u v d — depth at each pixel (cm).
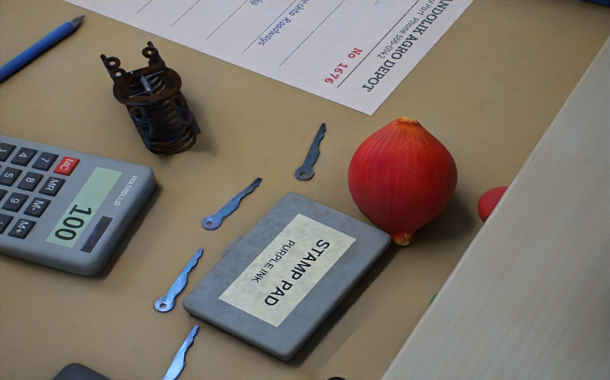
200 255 83.5
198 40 97.1
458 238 83.6
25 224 83.7
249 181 87.6
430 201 80.1
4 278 83.2
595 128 64.0
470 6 98.2
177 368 77.9
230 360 78.3
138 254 83.9
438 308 57.3
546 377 54.7
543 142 63.5
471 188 86.3
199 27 98.0
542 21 96.8
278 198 86.5
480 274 58.4
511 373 54.9
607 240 59.4
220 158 89.1
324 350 78.4
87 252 81.9
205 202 86.6
